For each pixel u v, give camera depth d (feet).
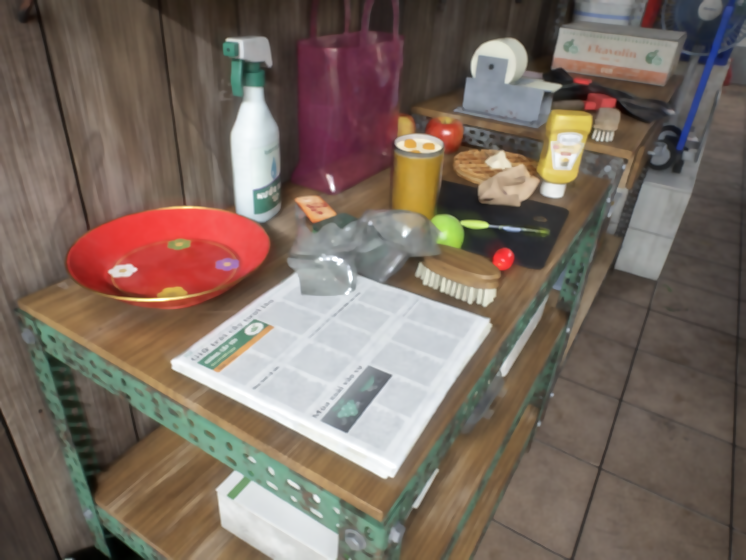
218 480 2.598
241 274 2.070
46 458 2.332
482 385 1.880
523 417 4.444
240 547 2.318
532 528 4.055
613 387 5.471
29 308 1.949
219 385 1.619
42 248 2.016
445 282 2.189
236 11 2.462
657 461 4.681
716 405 5.335
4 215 1.862
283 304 1.989
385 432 1.490
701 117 8.838
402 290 2.120
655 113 4.432
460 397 1.684
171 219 2.330
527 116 3.934
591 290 6.060
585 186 3.363
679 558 3.919
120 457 2.678
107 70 2.012
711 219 9.389
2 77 1.723
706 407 5.302
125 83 2.091
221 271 2.099
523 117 3.952
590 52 5.736
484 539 3.954
